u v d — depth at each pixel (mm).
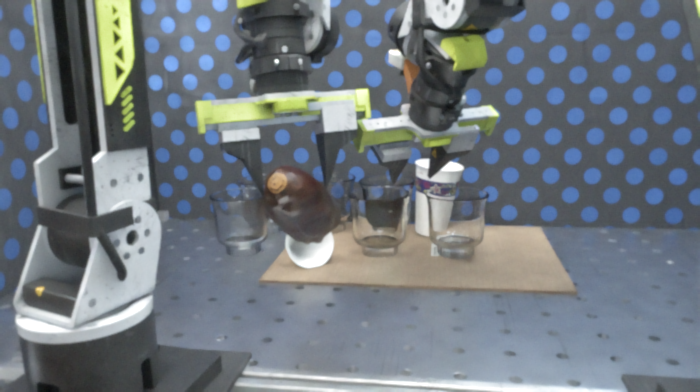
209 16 1042
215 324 671
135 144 423
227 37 1045
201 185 1118
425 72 611
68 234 416
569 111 982
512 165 1017
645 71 949
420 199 956
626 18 936
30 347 399
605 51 952
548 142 999
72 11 357
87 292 395
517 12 581
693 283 760
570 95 976
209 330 656
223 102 592
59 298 401
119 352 410
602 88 965
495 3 576
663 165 978
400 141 693
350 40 1012
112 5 393
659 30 932
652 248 902
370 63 1016
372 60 1014
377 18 997
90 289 397
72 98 443
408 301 723
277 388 483
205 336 642
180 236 1023
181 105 1088
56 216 411
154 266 448
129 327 414
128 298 428
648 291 737
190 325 670
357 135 673
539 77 977
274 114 621
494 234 979
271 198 600
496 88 992
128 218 420
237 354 525
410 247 920
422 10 603
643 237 958
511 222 1040
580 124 984
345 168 1066
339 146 627
